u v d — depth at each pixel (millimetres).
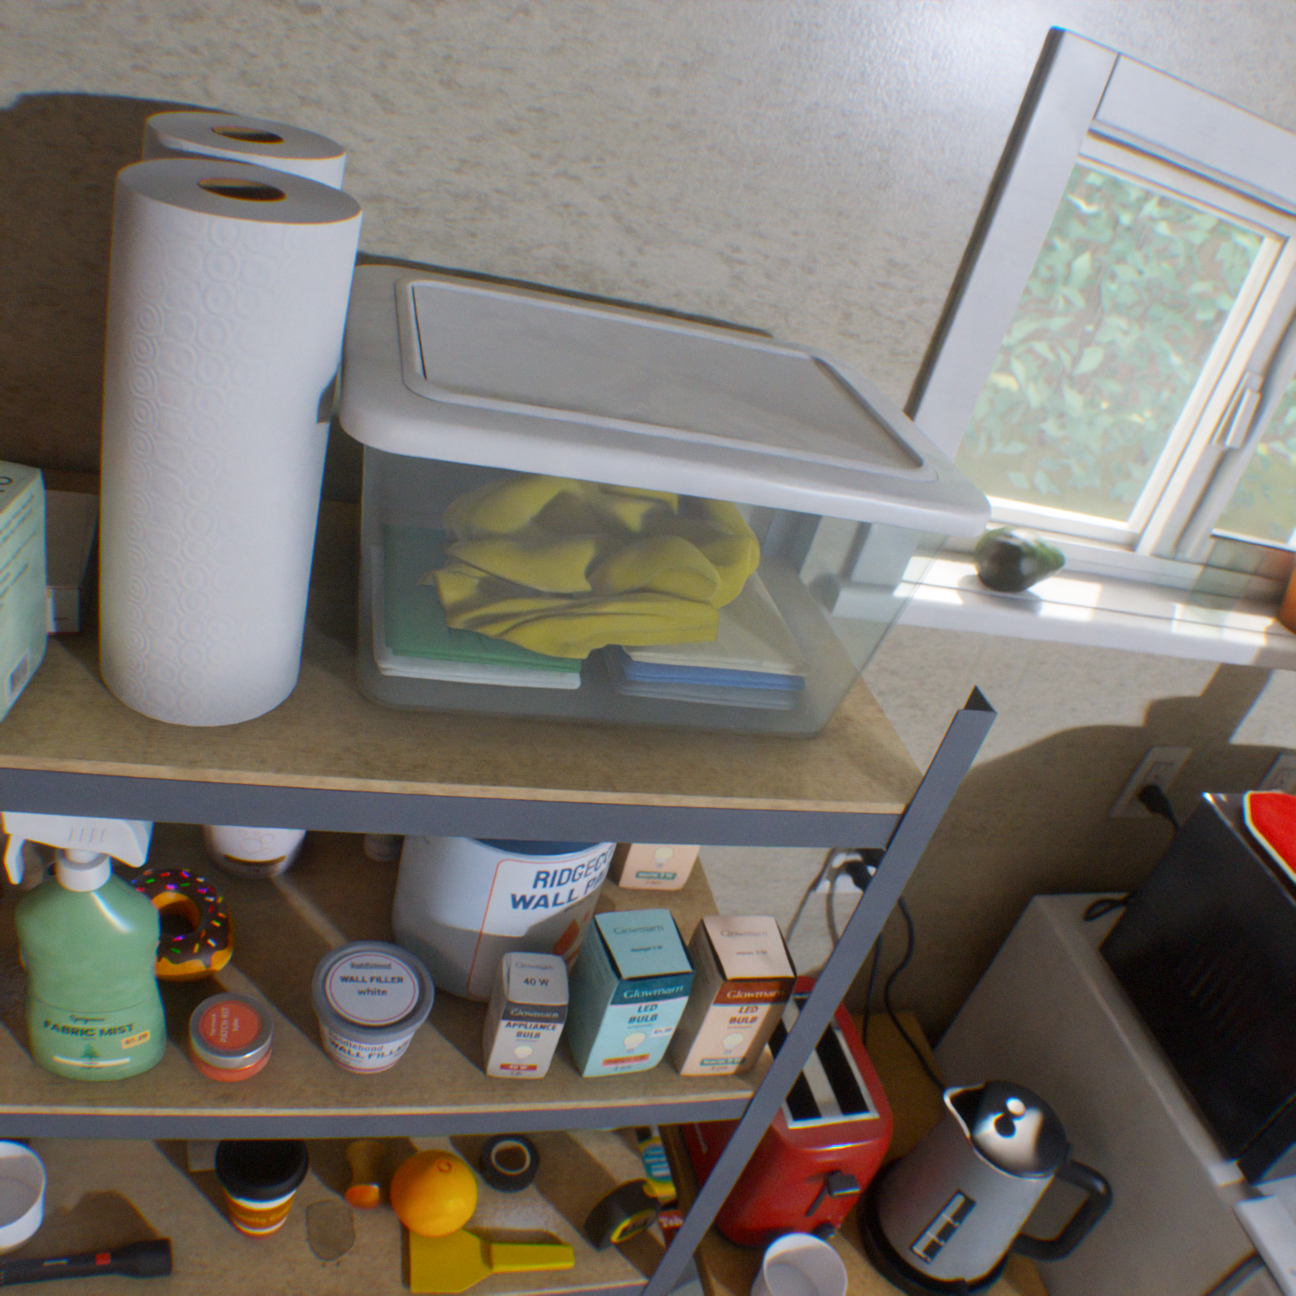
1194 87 820
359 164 724
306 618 705
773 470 593
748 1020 851
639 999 806
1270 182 885
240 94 677
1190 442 1183
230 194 509
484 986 869
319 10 660
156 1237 944
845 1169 1058
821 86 769
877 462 651
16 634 545
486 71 709
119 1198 963
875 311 886
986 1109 1081
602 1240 1055
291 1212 1008
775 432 644
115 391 500
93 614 644
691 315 851
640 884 1042
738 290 848
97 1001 677
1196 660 1236
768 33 738
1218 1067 1063
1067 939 1280
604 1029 816
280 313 483
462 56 700
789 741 743
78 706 575
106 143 670
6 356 730
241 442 509
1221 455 1175
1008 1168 1027
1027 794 1293
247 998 784
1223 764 1368
